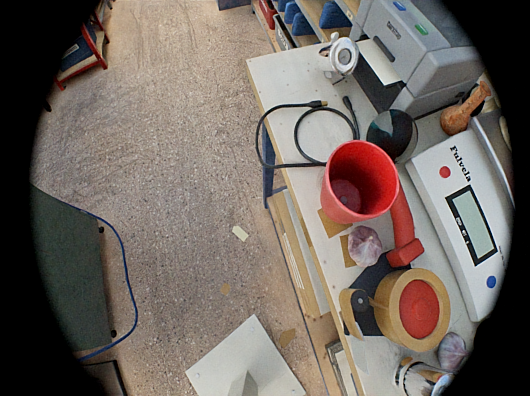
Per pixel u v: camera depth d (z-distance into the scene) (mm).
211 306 1132
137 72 1637
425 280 295
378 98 421
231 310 1130
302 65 483
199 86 1597
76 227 978
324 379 874
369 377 295
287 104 432
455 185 345
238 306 1138
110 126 1466
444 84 340
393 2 321
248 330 1091
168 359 1037
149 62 1674
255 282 1179
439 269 349
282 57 489
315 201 381
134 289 1138
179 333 1081
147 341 1058
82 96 1557
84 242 1011
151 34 1792
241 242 1245
